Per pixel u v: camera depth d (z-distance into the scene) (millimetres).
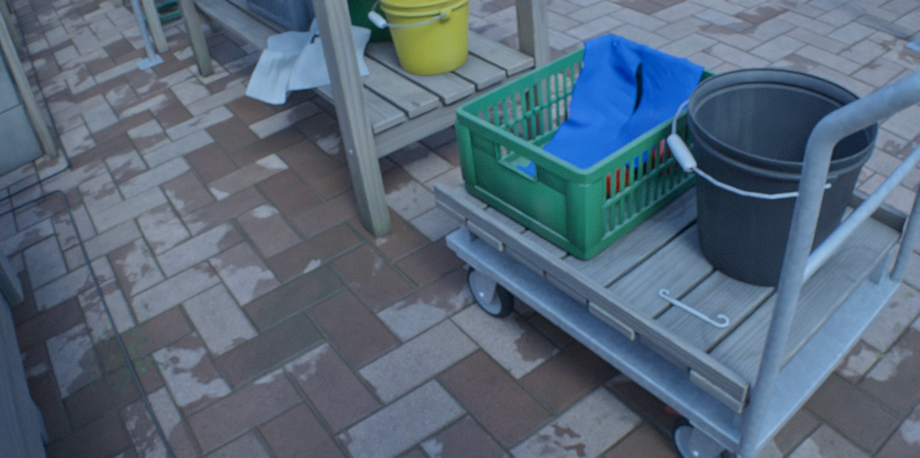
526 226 1222
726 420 991
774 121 1129
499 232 1199
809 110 1088
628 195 1149
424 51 1668
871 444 1112
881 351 1268
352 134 1529
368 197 1627
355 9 1844
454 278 1567
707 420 997
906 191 1634
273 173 1984
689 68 1278
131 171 2088
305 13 1978
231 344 1472
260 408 1331
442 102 1651
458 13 1636
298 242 1727
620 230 1166
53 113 2522
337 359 1414
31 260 1787
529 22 1692
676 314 1038
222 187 1954
